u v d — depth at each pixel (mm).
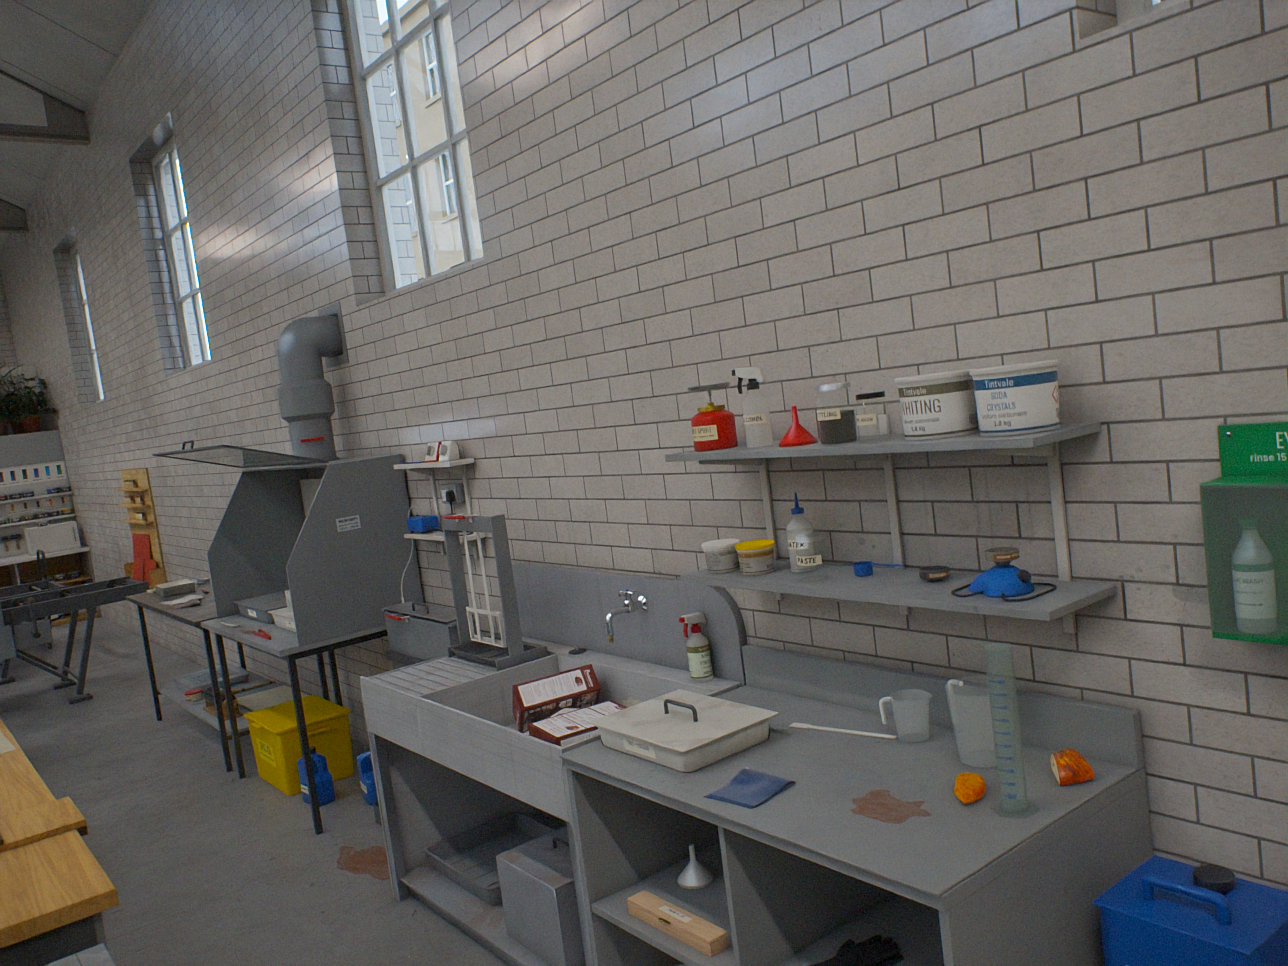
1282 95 1852
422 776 4084
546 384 3895
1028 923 1968
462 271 4261
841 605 2886
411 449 4903
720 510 3226
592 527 3801
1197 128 1972
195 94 6589
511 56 3741
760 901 2372
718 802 2324
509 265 3970
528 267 3868
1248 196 1921
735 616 3205
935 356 2515
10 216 12005
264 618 5331
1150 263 2079
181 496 8438
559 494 3943
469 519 3902
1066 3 2131
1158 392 2107
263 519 5835
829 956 2412
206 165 6635
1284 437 1927
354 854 4479
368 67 5024
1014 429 2137
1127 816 2191
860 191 2615
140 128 7707
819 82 2663
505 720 3750
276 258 5911
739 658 3211
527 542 4187
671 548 3450
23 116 9461
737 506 3161
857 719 2748
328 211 5234
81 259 10054
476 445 4397
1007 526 2431
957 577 2497
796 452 2554
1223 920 1882
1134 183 2080
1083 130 2144
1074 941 2063
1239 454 1994
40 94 8903
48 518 12328
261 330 6299
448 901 3736
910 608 2696
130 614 10870
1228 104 1923
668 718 2740
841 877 2536
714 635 3290
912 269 2528
